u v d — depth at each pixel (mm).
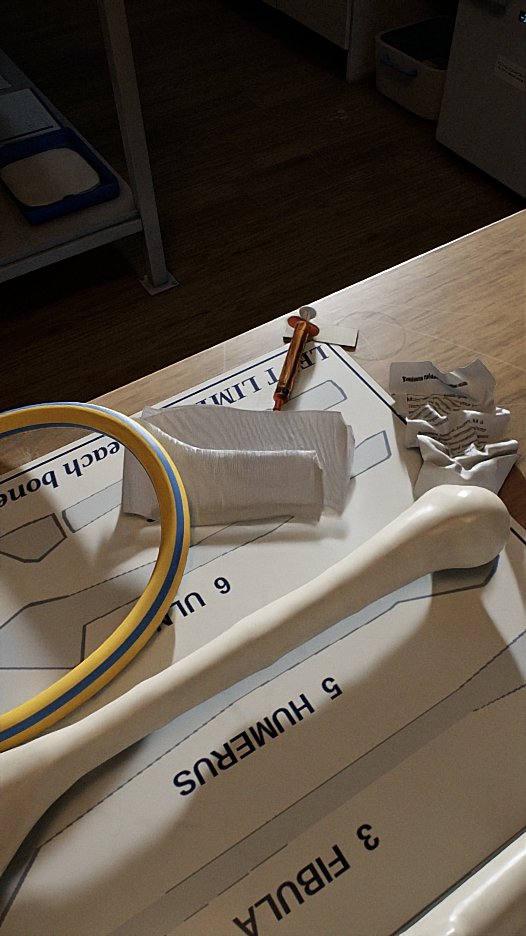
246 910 299
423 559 360
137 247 1893
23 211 1577
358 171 2097
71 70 2532
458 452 443
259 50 2600
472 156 2032
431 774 331
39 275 1830
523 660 363
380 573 355
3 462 448
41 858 313
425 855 311
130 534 413
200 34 2693
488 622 376
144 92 2420
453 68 1949
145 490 421
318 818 320
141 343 1669
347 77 2421
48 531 415
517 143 1876
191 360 500
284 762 335
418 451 446
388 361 496
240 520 414
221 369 494
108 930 296
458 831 316
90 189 1659
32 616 383
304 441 435
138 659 367
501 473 419
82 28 2748
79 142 1749
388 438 453
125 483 421
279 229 1930
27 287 1802
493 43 1801
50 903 302
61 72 2524
